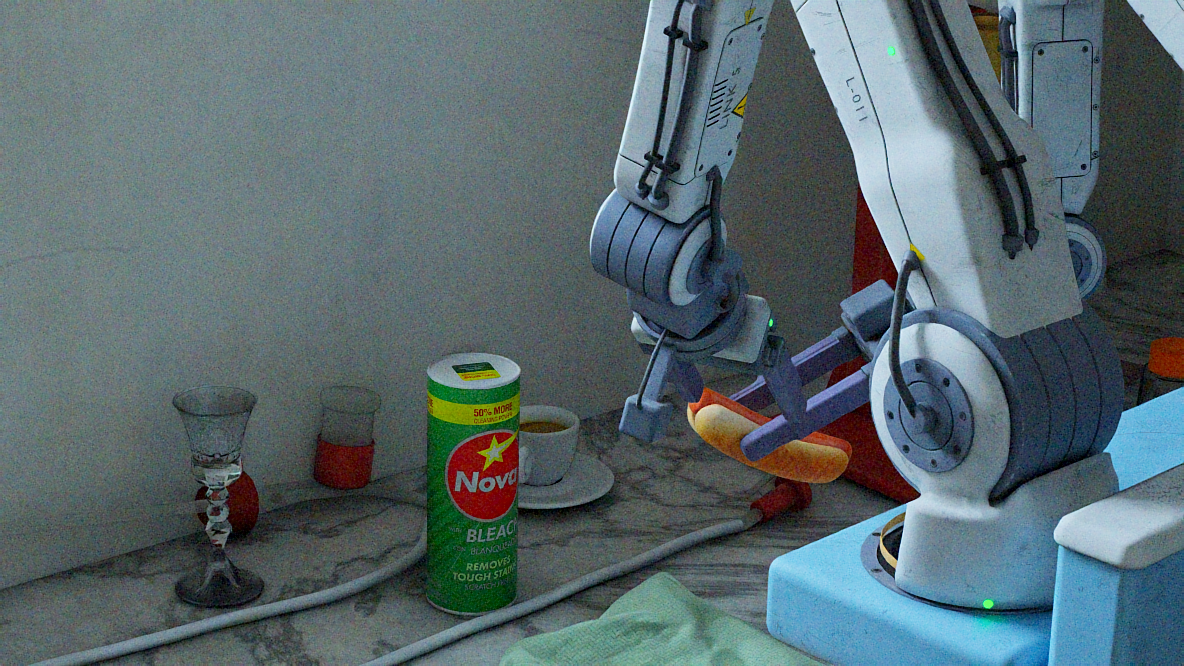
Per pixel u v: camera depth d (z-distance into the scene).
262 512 2.216
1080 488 1.499
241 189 2.114
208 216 2.102
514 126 2.271
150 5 2.017
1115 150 2.784
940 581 1.491
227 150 2.096
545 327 2.355
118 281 2.066
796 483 2.221
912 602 1.502
